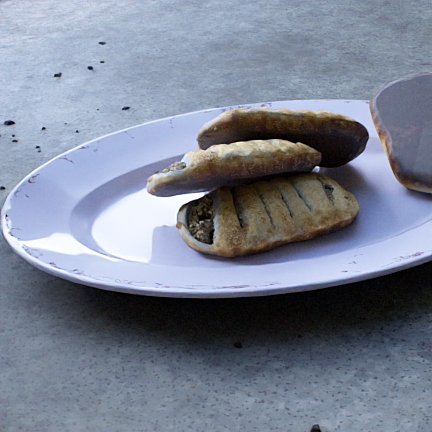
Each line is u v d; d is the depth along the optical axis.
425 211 0.749
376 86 1.010
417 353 0.607
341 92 0.998
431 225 0.705
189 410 0.568
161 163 0.821
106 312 0.662
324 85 1.017
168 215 0.759
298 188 0.729
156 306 0.666
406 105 0.817
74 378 0.598
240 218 0.703
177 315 0.656
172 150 0.834
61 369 0.607
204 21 1.227
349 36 1.156
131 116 0.962
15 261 0.725
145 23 1.229
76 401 0.578
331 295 0.670
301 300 0.666
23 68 1.101
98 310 0.664
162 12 1.269
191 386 0.588
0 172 0.861
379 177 0.803
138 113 0.968
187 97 1.000
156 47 1.144
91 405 0.575
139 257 0.705
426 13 1.232
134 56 1.119
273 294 0.618
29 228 0.710
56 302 0.674
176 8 1.283
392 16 1.223
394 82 0.840
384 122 0.812
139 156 0.823
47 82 1.057
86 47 1.156
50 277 0.703
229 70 1.066
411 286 0.675
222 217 0.699
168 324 0.647
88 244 0.715
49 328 0.647
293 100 0.891
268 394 0.578
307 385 0.584
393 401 0.567
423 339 0.620
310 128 0.754
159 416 0.564
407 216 0.743
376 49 1.112
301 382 0.587
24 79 1.068
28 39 1.195
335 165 0.816
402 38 1.145
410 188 0.774
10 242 0.681
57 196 0.762
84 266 0.662
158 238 0.728
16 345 0.631
